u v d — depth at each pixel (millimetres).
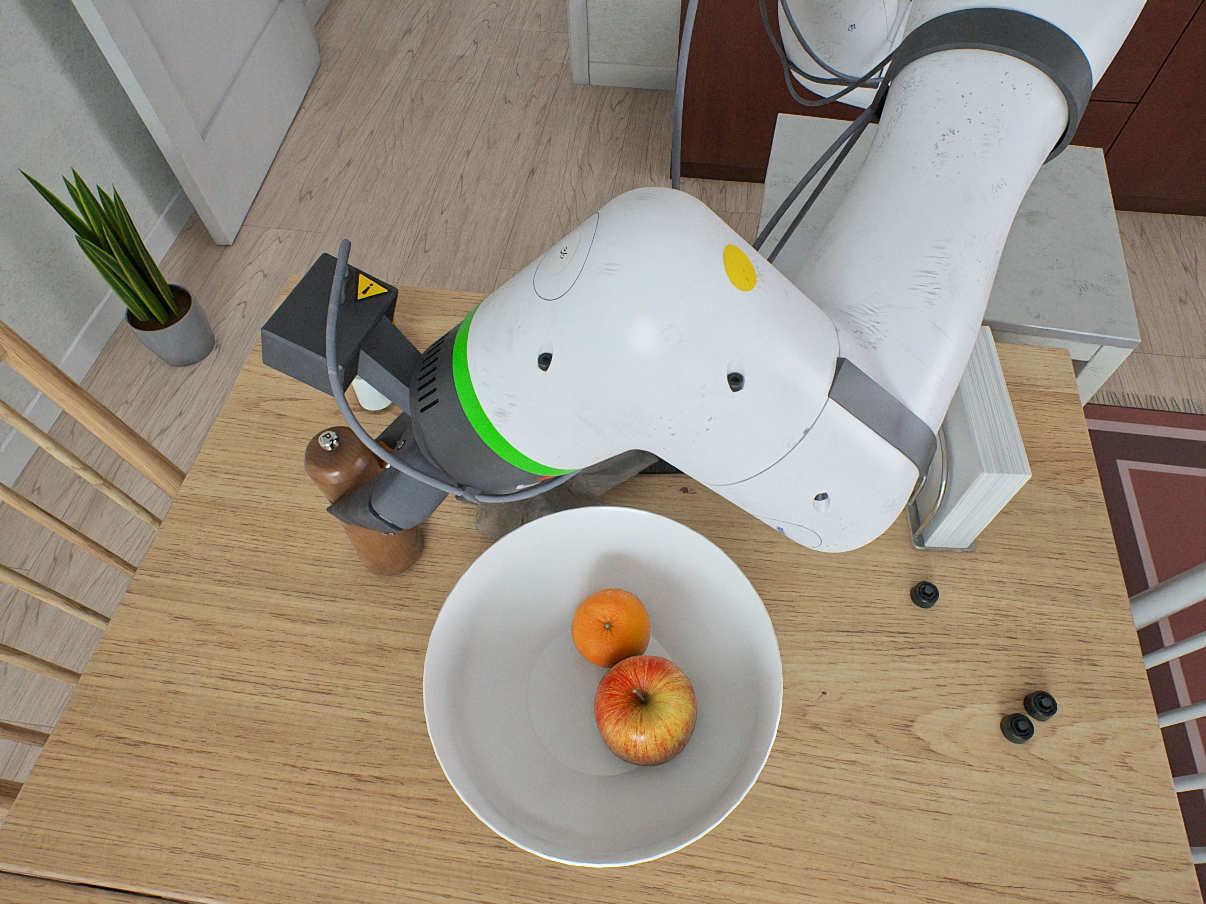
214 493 704
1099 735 575
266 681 608
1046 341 915
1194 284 1844
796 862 533
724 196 2052
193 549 673
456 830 547
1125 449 1587
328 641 625
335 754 577
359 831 548
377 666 613
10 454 1577
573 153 2164
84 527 1535
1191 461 1569
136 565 1488
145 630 633
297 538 677
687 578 610
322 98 2329
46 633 1416
